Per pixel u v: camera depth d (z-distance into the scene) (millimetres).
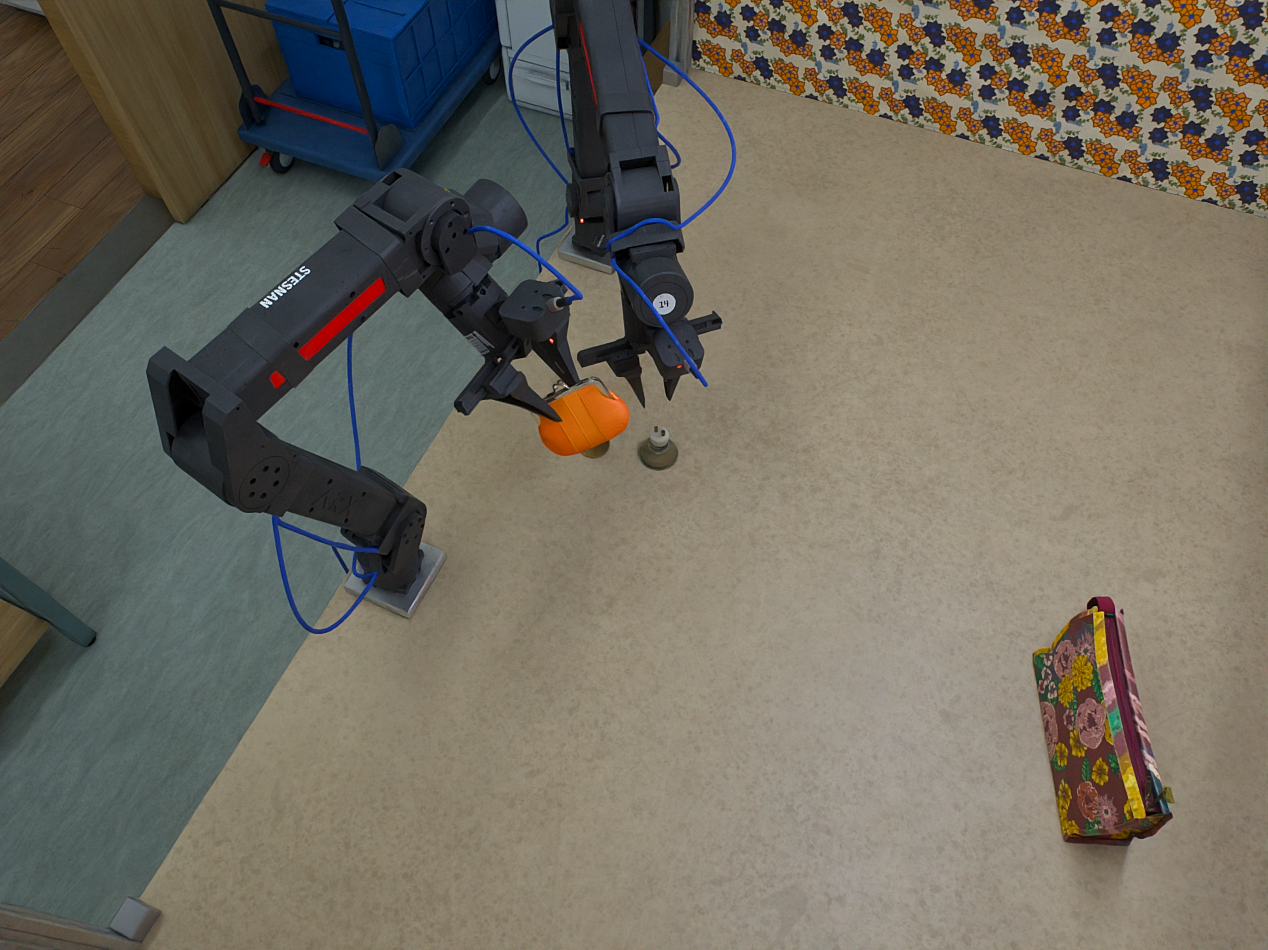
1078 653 953
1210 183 1395
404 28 2343
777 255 1366
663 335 988
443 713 1015
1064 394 1235
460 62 2645
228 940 901
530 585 1094
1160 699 1021
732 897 919
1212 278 1340
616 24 953
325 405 2265
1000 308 1312
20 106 2849
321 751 995
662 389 1241
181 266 2503
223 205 2623
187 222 2589
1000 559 1110
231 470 706
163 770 1815
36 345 2362
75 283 2470
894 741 998
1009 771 982
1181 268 1350
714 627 1066
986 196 1429
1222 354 1269
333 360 2336
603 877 929
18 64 2955
